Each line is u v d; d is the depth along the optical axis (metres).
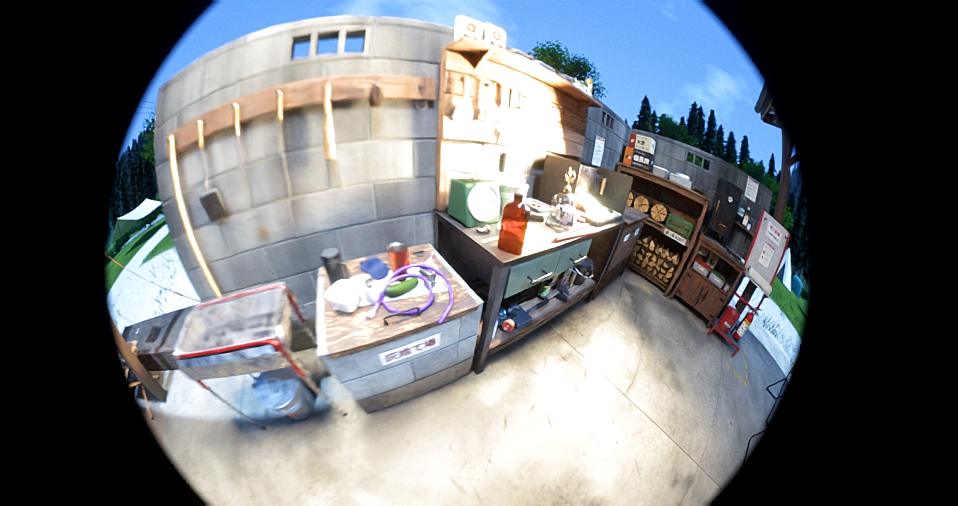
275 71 0.394
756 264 0.572
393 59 0.623
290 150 0.614
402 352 0.696
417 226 1.111
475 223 0.898
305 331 1.027
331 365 0.560
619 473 0.452
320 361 1.040
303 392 0.708
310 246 0.852
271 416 0.631
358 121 0.708
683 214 1.539
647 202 1.731
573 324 1.433
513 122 0.985
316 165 0.707
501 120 0.947
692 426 0.451
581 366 1.107
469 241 0.856
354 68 0.569
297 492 0.328
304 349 1.074
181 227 0.381
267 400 0.539
